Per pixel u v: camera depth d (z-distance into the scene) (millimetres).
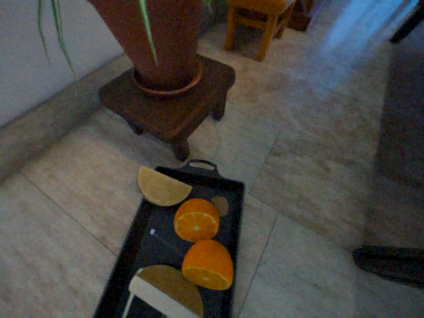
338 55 716
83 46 427
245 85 605
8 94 353
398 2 1037
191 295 262
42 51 366
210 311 286
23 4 313
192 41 261
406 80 631
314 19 897
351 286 309
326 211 378
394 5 1011
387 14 941
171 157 447
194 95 338
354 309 293
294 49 737
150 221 359
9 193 391
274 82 616
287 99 569
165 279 269
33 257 327
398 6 1004
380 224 365
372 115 535
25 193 392
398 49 747
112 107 331
